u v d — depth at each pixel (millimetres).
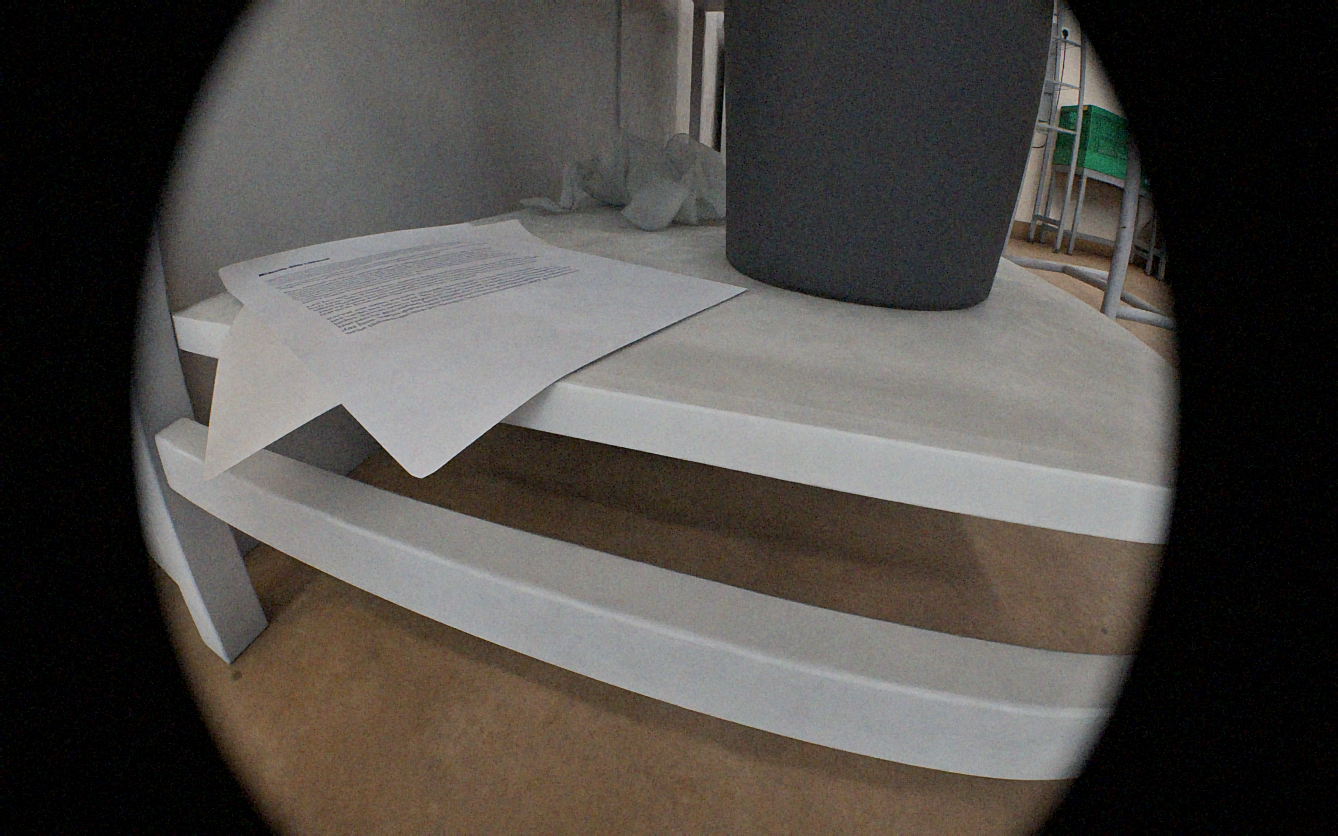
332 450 444
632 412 156
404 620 323
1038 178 2529
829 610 149
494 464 494
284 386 167
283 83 345
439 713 269
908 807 229
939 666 130
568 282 271
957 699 121
